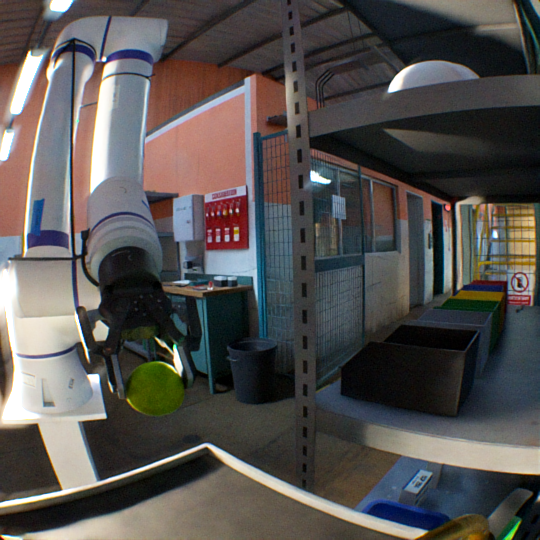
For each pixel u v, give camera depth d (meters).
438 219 7.633
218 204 3.324
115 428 2.074
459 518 0.068
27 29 3.295
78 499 0.254
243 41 6.672
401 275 5.443
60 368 0.568
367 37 6.724
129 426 2.126
